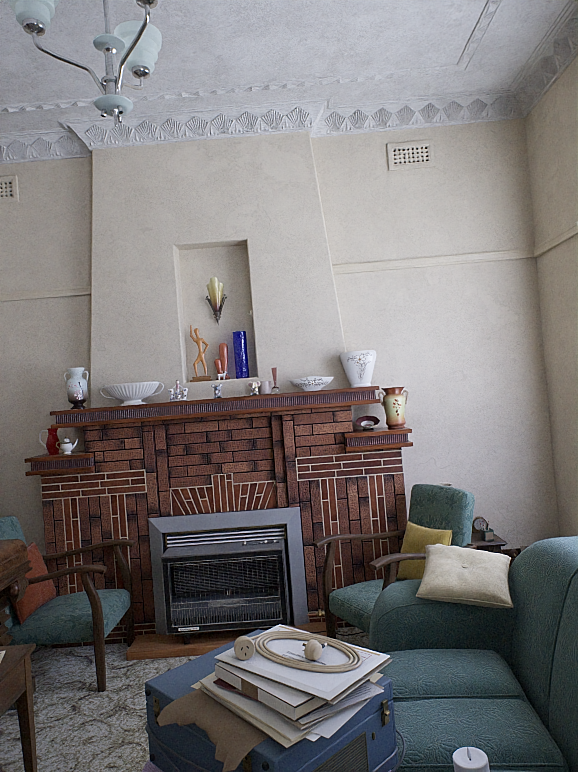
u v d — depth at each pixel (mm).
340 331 3443
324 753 1157
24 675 2006
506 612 2104
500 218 3528
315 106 3378
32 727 2031
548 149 3259
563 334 3244
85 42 2672
